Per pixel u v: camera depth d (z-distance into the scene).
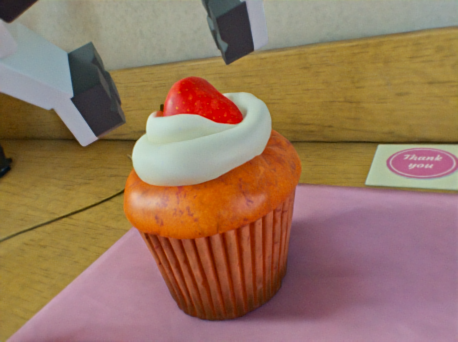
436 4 0.234
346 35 0.266
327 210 0.206
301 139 0.294
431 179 0.209
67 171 0.349
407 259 0.161
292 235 0.193
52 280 0.203
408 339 0.129
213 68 0.311
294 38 0.285
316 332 0.139
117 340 0.156
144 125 0.373
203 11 0.316
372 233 0.181
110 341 0.156
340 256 0.172
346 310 0.145
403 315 0.137
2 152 0.382
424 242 0.168
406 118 0.250
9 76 0.093
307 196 0.223
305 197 0.222
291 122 0.293
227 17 0.107
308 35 0.279
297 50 0.271
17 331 0.173
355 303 0.147
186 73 0.326
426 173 0.215
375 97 0.256
